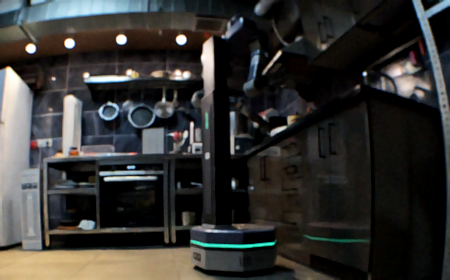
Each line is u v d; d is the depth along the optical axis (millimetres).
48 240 2404
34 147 2824
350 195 1118
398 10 972
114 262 1834
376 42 1322
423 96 1139
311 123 1406
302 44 1768
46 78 2764
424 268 1067
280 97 3023
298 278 1368
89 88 2706
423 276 1071
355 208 1088
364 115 971
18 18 1839
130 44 2761
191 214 2638
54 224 2951
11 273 1445
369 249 1005
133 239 3097
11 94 2240
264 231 1449
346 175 1137
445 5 527
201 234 1501
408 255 1042
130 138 2988
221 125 1477
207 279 1400
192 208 3067
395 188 1000
